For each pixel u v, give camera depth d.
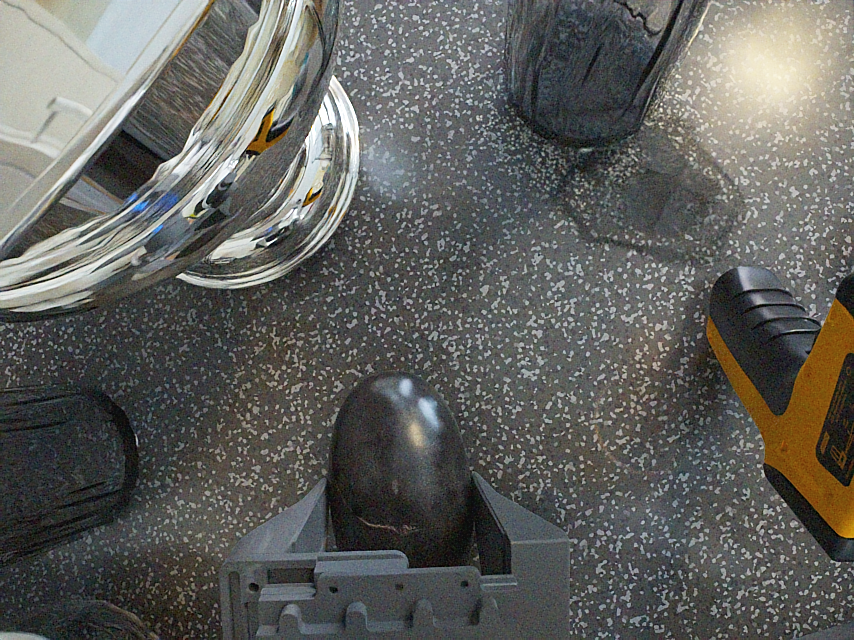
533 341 0.301
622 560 0.288
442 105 0.315
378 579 0.185
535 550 0.207
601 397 0.296
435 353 0.304
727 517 0.286
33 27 0.063
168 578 0.307
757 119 0.300
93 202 0.135
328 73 0.167
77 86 0.061
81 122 0.061
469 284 0.306
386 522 0.252
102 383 0.319
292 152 0.167
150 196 0.146
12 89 0.062
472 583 0.187
